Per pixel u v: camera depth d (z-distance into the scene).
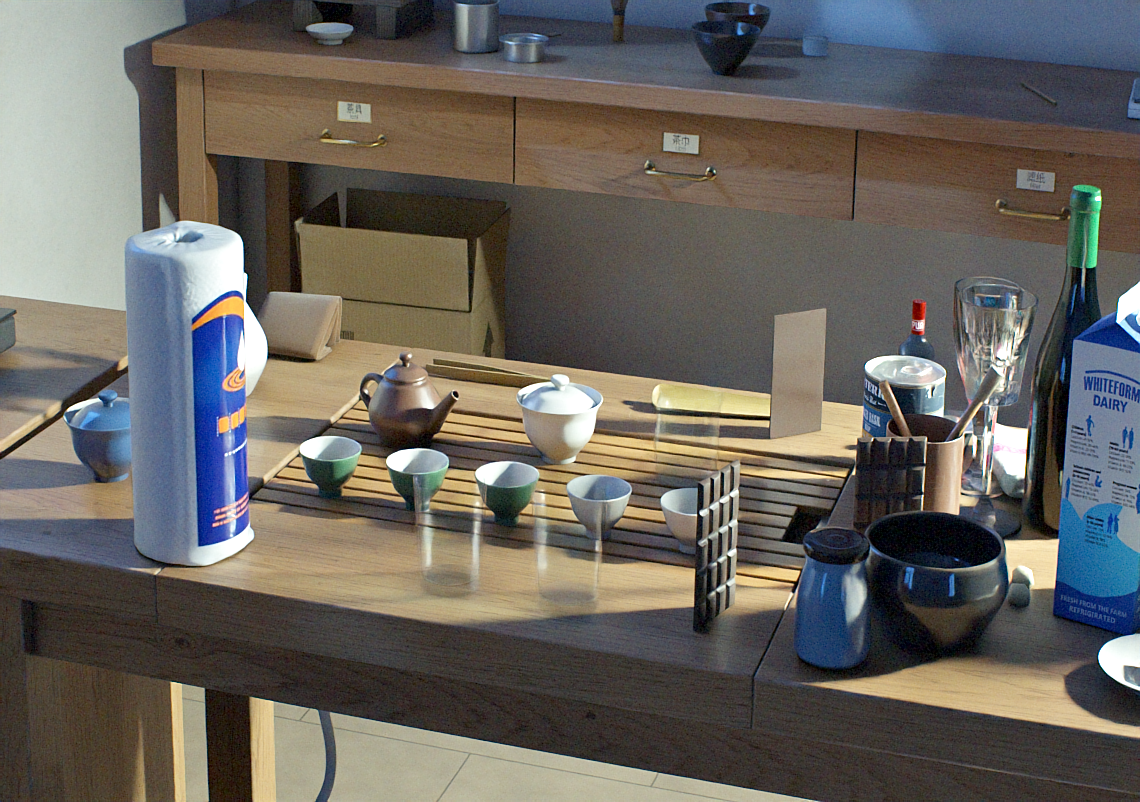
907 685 1.911
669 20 4.128
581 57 3.848
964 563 2.048
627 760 2.056
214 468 2.095
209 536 2.108
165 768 2.902
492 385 2.605
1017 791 1.942
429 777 3.352
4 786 2.269
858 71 3.795
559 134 3.769
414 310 4.044
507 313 4.375
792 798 3.314
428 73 3.767
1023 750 1.861
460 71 3.747
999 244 4.034
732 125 3.670
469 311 4.272
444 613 2.027
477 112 3.806
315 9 4.017
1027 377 4.077
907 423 2.212
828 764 1.993
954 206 3.585
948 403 4.137
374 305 4.063
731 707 1.937
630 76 3.707
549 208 4.294
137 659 2.202
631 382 2.625
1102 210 3.510
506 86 3.728
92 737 2.693
